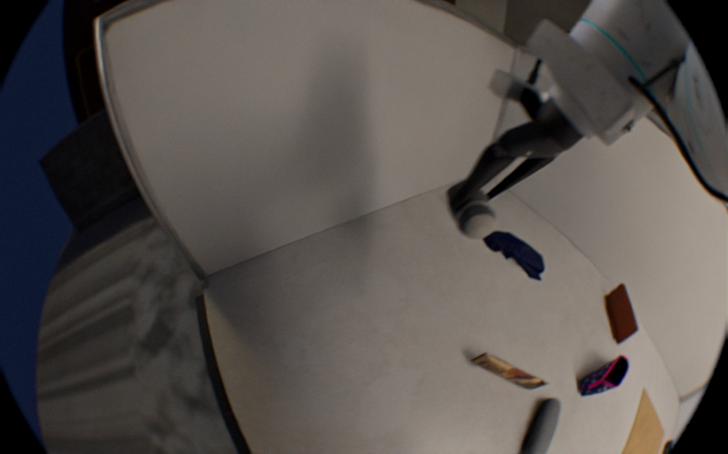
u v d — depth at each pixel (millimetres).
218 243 467
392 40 364
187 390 794
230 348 377
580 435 161
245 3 195
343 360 385
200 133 305
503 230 670
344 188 581
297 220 564
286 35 272
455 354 389
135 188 2056
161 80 204
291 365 370
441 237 637
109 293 1086
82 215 1503
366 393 338
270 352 384
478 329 427
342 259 569
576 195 570
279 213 518
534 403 273
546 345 370
